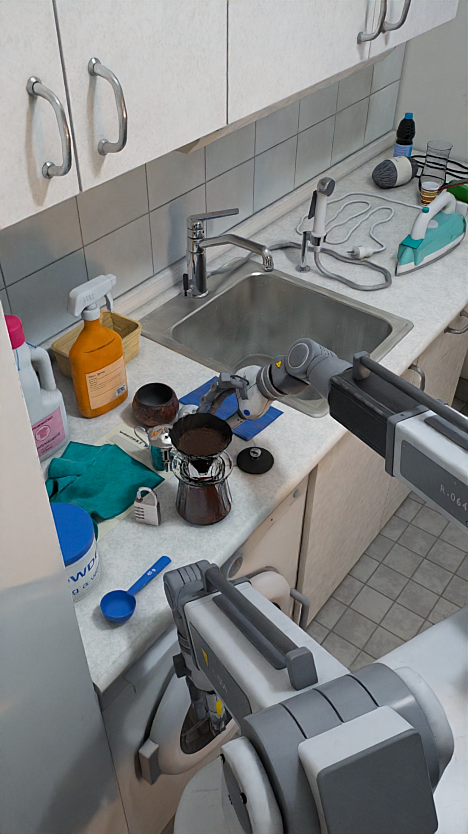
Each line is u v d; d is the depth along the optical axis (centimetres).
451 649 79.9
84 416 138.3
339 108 207.6
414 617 209.4
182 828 66.2
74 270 147.5
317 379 107.0
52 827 104.3
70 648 87.3
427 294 172.9
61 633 84.2
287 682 62.2
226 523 118.8
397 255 181.2
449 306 169.0
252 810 52.3
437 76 224.0
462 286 175.8
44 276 141.5
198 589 87.8
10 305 137.5
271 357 192.5
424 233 177.5
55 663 85.9
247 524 118.9
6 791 89.1
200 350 173.6
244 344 189.6
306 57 122.4
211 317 172.2
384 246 188.7
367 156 230.7
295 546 158.4
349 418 101.3
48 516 72.8
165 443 123.1
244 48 108.2
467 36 212.9
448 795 68.5
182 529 117.8
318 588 183.0
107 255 153.6
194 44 99.3
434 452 84.6
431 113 231.1
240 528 118.1
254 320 187.2
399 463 91.9
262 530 136.4
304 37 119.5
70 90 85.6
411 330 161.5
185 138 105.7
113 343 131.4
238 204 185.9
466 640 80.7
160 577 110.6
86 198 142.1
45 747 92.6
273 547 146.8
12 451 64.4
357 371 100.3
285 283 177.1
